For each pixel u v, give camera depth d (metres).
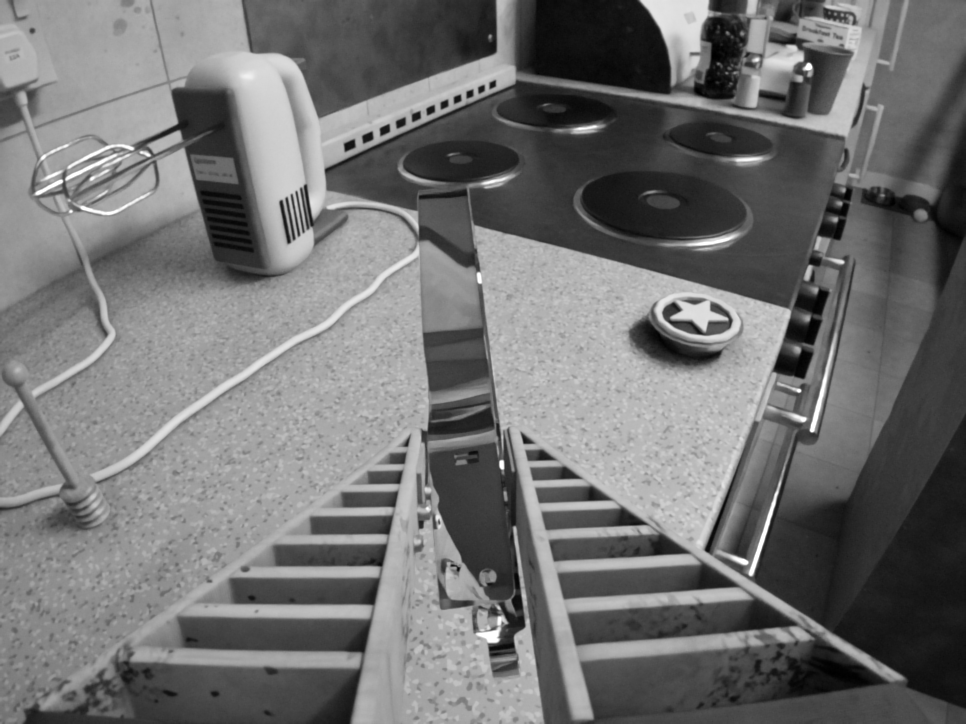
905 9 1.844
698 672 0.072
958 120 2.694
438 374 0.155
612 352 0.461
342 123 0.842
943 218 2.698
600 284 0.538
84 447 0.386
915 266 2.440
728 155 0.799
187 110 0.467
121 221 0.610
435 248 0.174
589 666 0.071
